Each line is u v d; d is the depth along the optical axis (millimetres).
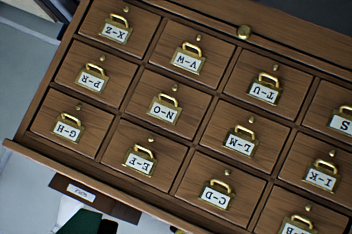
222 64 1708
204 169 1667
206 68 1713
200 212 1655
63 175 1799
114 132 1722
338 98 1646
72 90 1918
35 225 2179
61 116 1751
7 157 2061
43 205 2187
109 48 1771
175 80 1723
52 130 1746
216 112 1688
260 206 1635
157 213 1656
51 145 1748
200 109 1696
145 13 1767
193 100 1703
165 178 1678
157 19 1758
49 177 2201
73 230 81
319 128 1640
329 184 1609
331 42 1680
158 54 1740
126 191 1694
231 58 1718
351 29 2132
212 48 1720
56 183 1795
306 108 1660
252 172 1653
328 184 1610
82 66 1765
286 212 1616
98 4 1792
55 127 1746
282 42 1700
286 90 1670
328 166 1620
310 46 1687
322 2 2163
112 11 1782
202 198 1651
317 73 1672
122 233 2130
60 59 1787
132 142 1708
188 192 1663
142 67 1747
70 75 1768
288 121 1661
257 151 1654
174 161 1682
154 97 1718
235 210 1636
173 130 1697
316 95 1656
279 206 1621
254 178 1643
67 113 1717
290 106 1661
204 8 1750
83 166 1724
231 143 1665
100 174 1713
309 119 1648
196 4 1755
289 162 1637
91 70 1759
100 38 1774
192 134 1688
